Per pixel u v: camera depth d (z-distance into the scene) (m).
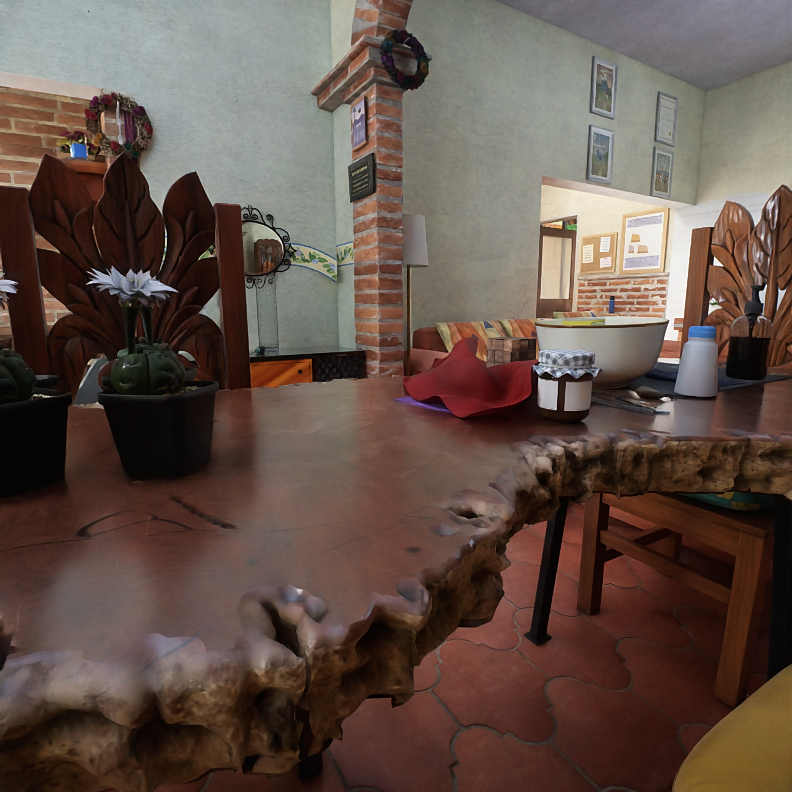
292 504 0.358
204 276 1.082
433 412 0.665
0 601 0.238
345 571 0.267
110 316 1.006
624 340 0.769
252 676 0.206
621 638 1.335
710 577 1.131
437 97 3.137
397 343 2.613
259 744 0.216
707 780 0.399
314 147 2.787
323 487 0.392
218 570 0.268
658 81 4.220
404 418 0.631
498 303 3.684
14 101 2.749
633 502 1.276
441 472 0.425
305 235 2.846
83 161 2.297
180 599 0.241
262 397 0.783
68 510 0.348
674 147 4.480
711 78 4.337
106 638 0.212
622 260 5.542
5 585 0.252
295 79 2.670
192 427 0.419
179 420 0.400
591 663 1.241
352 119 2.502
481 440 0.525
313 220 2.855
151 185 2.405
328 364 2.570
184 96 2.412
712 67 4.131
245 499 0.368
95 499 0.368
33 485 0.388
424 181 3.190
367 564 0.274
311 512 0.344
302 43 2.657
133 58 2.276
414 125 3.086
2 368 0.374
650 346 0.785
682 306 5.021
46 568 0.269
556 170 3.768
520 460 0.460
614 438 0.538
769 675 0.821
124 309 0.405
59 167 0.919
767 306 1.302
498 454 0.476
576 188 4.121
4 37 2.025
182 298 1.070
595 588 1.423
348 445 0.510
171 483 0.402
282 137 2.688
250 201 2.658
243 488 0.390
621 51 3.892
